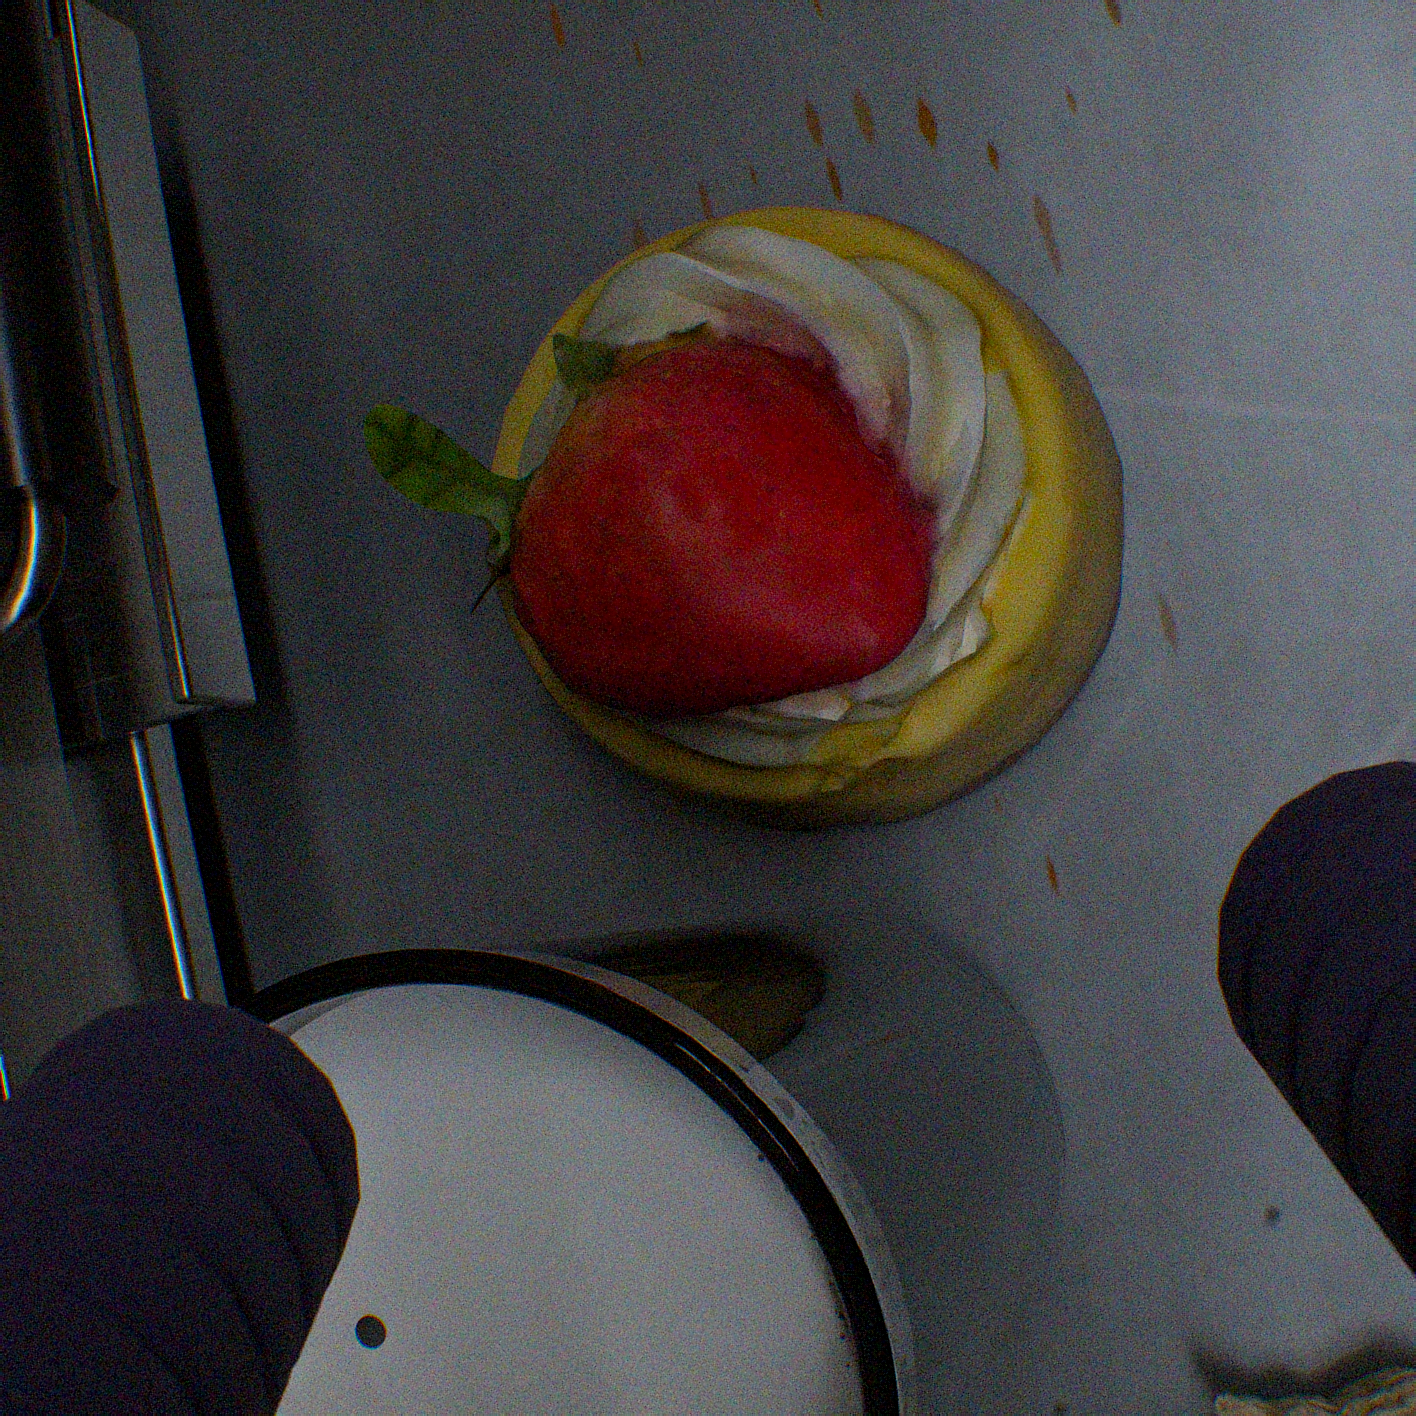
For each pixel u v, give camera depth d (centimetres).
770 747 24.3
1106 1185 27.2
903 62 28.7
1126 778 27.4
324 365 30.9
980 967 27.8
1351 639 26.7
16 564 21.2
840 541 22.4
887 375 23.6
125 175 27.6
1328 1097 6.5
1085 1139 27.3
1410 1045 5.9
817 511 22.4
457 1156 17.5
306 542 30.8
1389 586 26.6
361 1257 17.7
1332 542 26.8
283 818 30.8
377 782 30.4
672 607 22.3
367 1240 17.7
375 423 23.5
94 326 27.9
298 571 30.9
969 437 23.3
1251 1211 26.7
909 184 28.6
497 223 30.2
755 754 24.3
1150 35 27.7
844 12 28.9
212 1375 5.9
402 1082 17.7
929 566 23.0
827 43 29.0
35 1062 23.9
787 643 22.5
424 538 30.3
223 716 31.1
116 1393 5.4
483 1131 17.5
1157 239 27.6
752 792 25.1
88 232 28.0
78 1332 5.5
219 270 31.5
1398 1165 5.8
